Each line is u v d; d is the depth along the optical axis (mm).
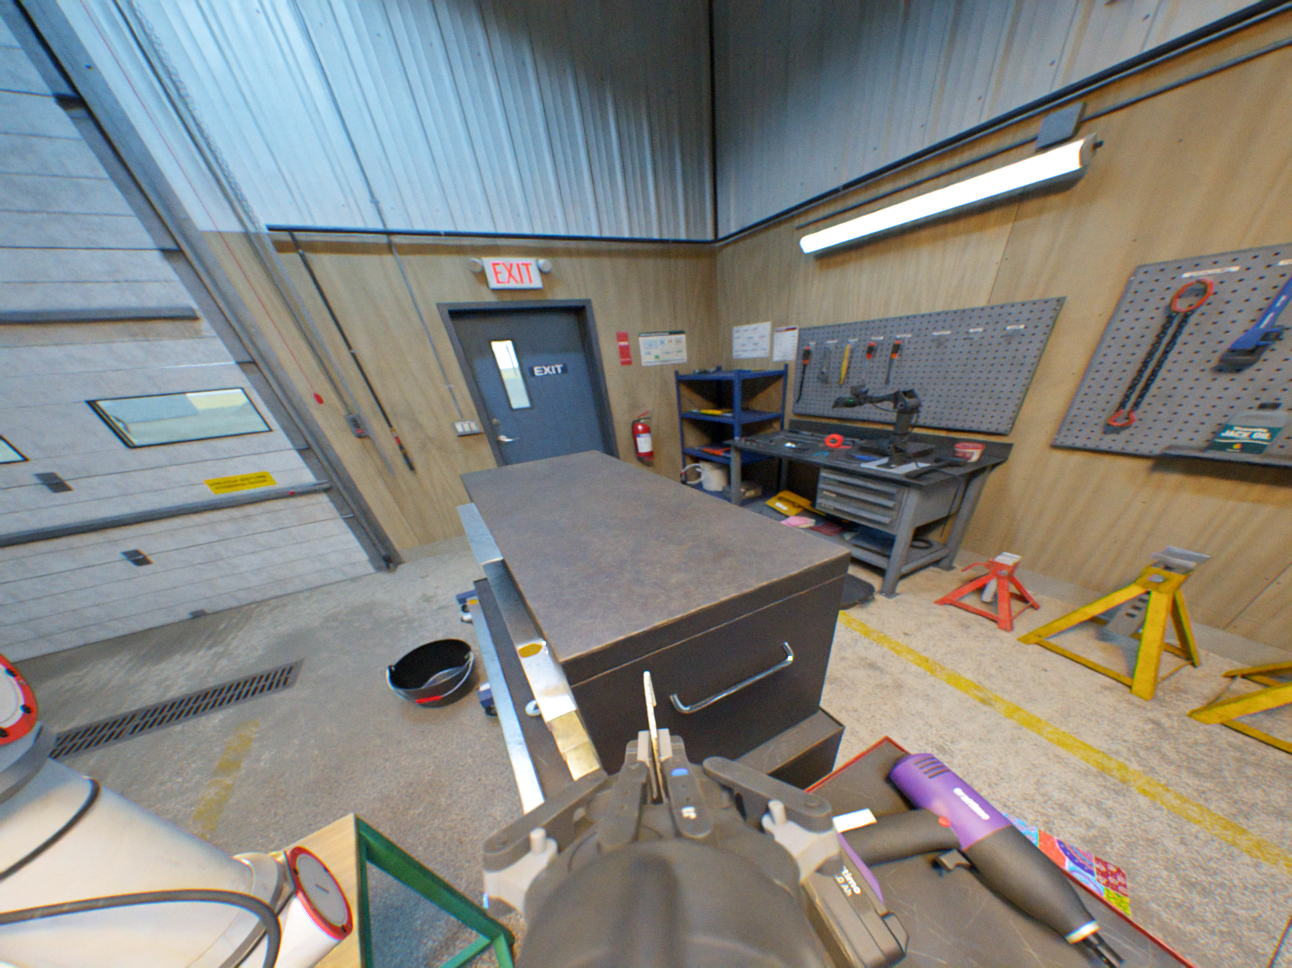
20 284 1741
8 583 2148
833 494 2271
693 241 2924
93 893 261
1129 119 1352
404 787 1418
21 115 1568
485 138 2239
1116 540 1789
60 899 249
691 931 80
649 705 237
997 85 1573
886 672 1721
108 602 2373
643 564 493
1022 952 389
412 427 2715
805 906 119
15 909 236
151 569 2393
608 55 2297
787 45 2143
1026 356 1776
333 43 1861
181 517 2345
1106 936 394
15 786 234
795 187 2407
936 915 419
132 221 1796
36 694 2040
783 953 81
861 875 406
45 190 1665
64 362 1892
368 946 475
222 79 1775
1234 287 1286
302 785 1457
